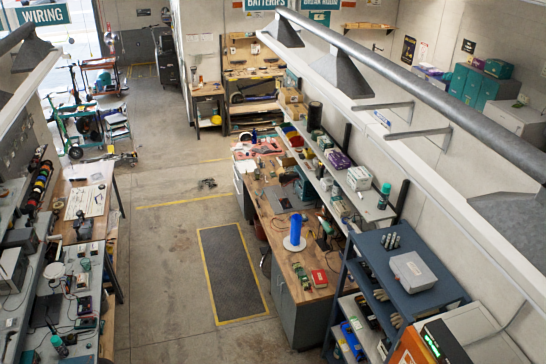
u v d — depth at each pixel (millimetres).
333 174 2863
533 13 4170
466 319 1739
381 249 2211
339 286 2625
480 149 1718
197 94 6103
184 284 3941
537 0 2908
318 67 2631
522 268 1101
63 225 3330
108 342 3106
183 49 6185
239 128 6854
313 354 3301
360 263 2425
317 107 3258
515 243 1182
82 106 6002
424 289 1931
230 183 5539
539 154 1168
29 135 3246
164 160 6030
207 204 5108
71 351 2292
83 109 5935
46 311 2514
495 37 4826
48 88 8845
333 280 2915
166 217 4851
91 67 7628
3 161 2642
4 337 1902
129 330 3426
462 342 1631
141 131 6876
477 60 4918
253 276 4059
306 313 2925
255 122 6832
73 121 7222
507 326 1642
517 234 1184
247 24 6259
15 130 2936
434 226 2164
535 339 1504
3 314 2028
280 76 6477
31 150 3254
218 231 4647
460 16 5383
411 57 6792
